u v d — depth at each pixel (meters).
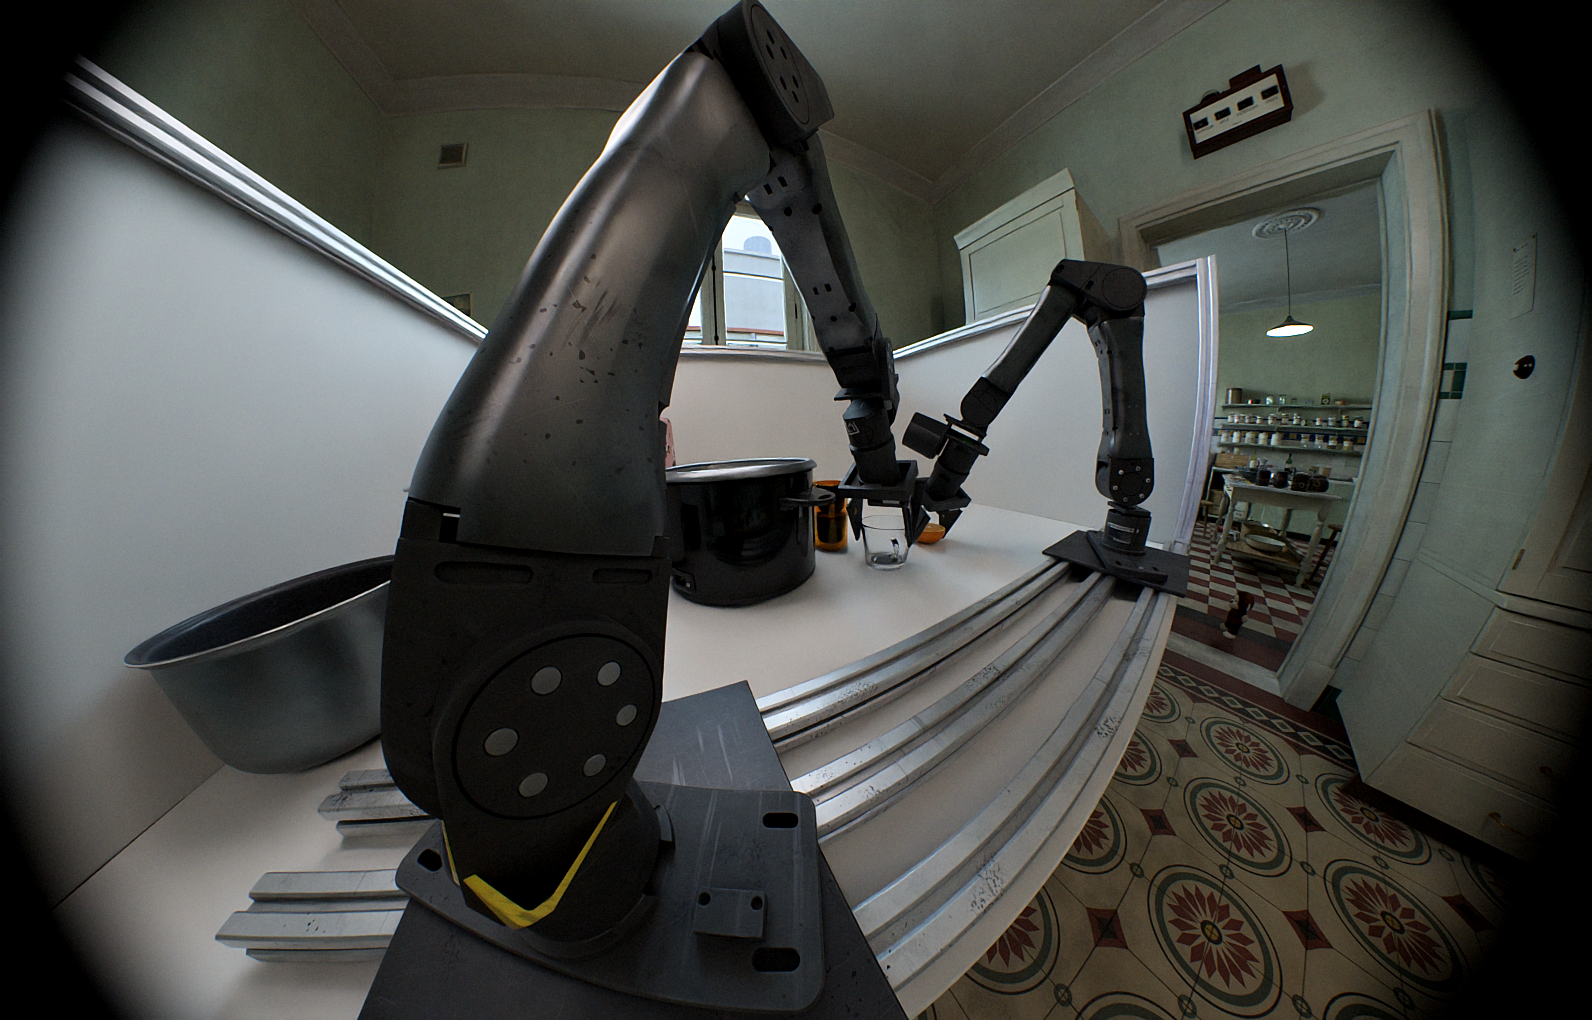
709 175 0.071
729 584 0.339
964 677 0.212
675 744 0.139
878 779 0.120
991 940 0.057
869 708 0.190
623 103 0.896
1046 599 0.300
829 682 0.193
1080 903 0.308
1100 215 0.884
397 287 0.231
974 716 0.147
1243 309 1.740
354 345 0.196
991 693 0.161
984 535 0.549
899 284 1.844
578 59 0.624
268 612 0.098
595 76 0.730
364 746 0.105
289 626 0.071
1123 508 0.291
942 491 0.463
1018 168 1.135
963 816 0.111
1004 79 0.747
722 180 0.076
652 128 0.052
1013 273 1.077
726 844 0.084
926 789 0.130
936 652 0.211
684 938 0.052
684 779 0.119
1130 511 0.281
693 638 0.294
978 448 0.402
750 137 0.078
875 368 0.277
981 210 1.471
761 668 0.248
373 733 0.108
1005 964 0.256
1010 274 1.093
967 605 0.317
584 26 0.492
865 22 0.603
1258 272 1.203
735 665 0.253
